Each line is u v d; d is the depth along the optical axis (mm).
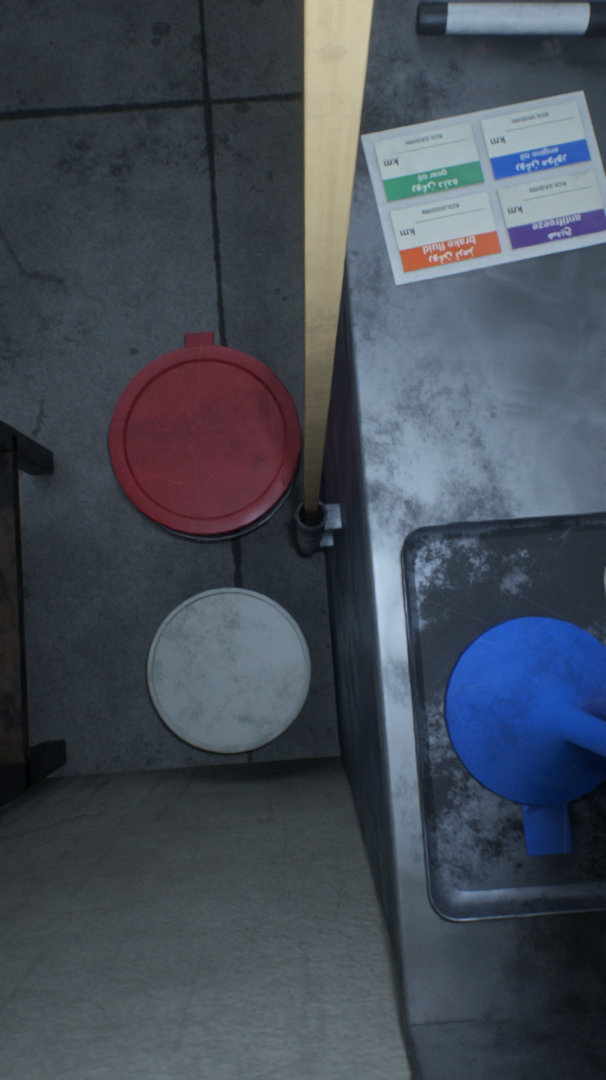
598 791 405
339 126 164
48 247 1368
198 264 1366
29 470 1284
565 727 337
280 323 1356
